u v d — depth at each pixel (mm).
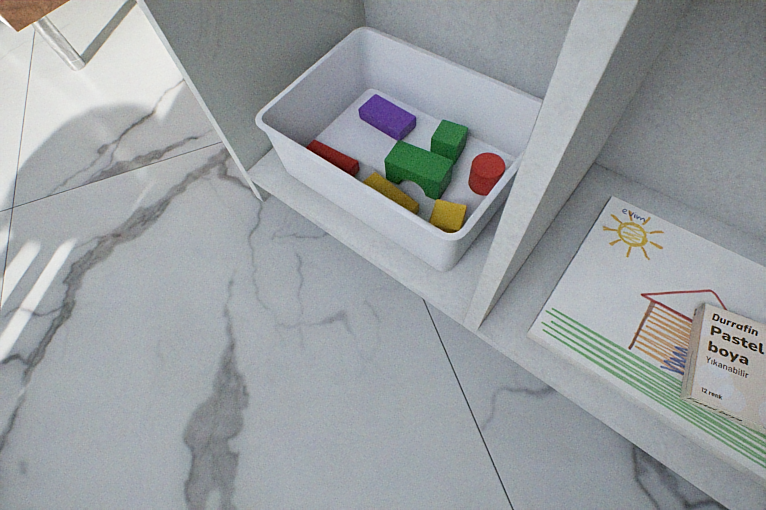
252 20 453
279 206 636
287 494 451
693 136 423
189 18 397
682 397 371
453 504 433
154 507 457
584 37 139
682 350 395
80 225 653
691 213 482
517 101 468
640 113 441
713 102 388
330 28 555
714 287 421
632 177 508
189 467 473
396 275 480
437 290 465
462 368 498
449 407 478
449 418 473
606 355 399
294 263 587
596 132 274
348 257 583
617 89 224
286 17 488
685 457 369
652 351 397
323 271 576
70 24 927
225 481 463
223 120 495
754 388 358
